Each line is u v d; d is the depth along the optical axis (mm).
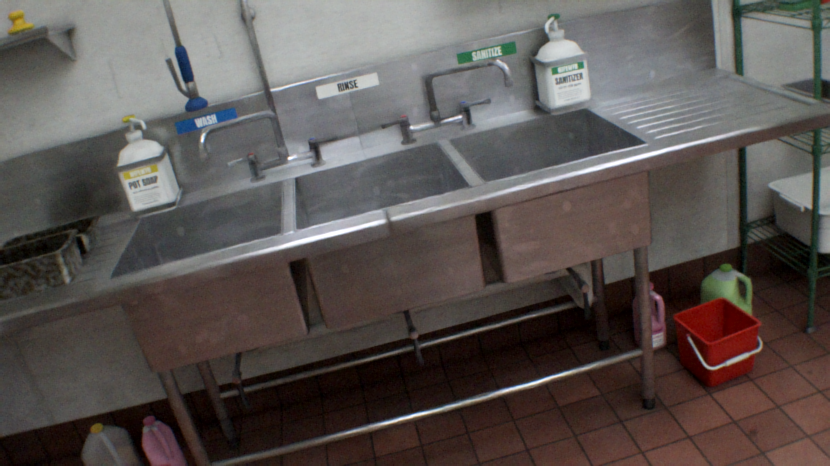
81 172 2231
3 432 2561
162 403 2613
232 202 2227
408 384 2660
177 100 2223
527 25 2308
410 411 2508
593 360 2553
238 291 1843
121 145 2221
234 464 2078
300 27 2201
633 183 1905
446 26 2270
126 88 2183
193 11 2131
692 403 2221
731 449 1997
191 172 2290
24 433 2572
